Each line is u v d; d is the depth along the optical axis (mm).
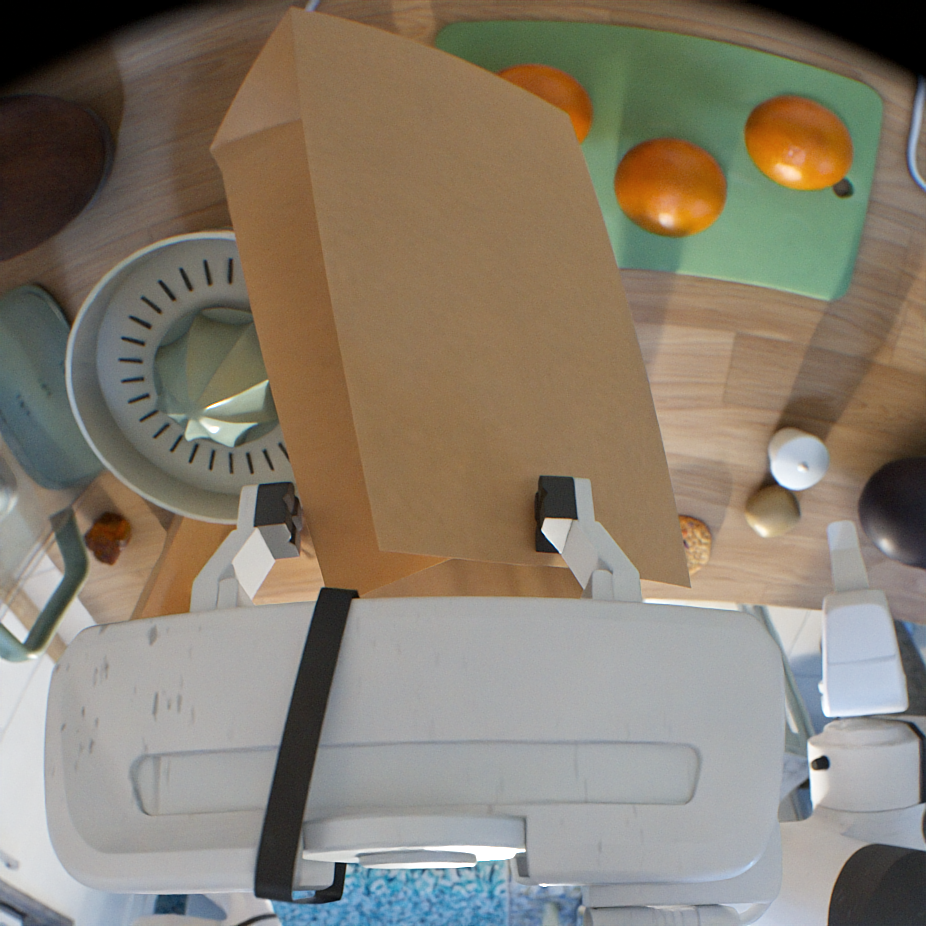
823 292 243
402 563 156
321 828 123
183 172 178
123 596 535
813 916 305
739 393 341
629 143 171
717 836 132
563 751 134
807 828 363
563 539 150
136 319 191
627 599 139
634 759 134
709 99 128
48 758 123
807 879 315
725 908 148
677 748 135
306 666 125
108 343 199
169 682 127
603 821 132
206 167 178
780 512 406
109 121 120
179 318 198
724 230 219
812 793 391
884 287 226
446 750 133
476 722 130
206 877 118
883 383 300
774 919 338
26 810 1429
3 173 89
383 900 2223
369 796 132
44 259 207
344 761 132
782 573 502
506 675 130
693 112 140
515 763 133
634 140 169
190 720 128
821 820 379
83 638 126
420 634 129
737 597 539
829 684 286
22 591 1328
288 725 122
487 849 128
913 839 347
